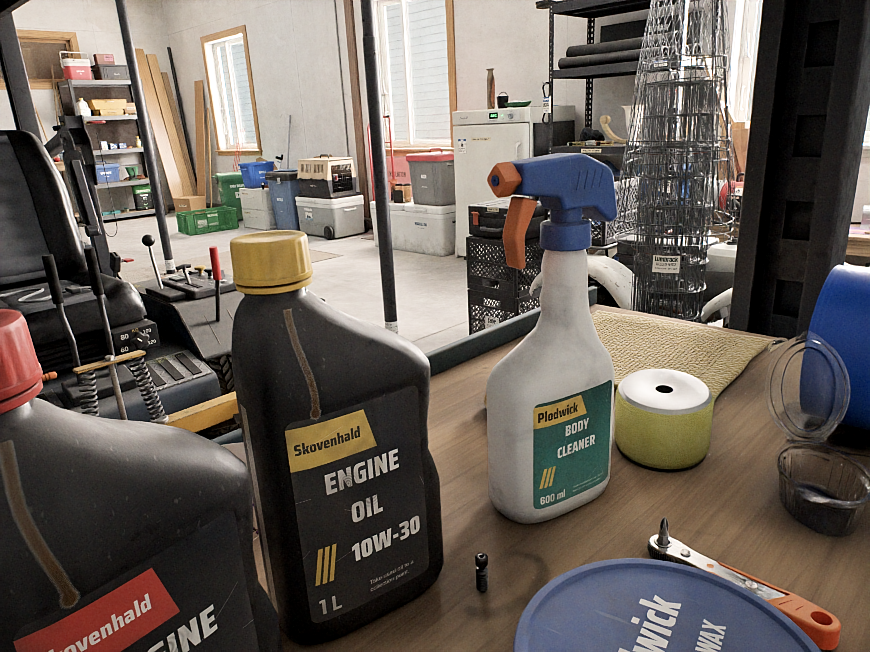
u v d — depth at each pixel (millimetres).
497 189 397
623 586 327
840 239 904
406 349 350
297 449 322
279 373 309
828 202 867
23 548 189
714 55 1958
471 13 5327
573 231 420
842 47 811
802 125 944
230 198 7973
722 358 733
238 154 8524
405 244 5692
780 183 962
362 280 4748
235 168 8823
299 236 310
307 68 7096
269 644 279
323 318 320
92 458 206
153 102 9057
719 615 305
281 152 7904
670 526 454
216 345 1982
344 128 6908
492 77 4770
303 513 334
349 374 327
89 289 1935
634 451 529
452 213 5361
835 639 342
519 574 415
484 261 3159
